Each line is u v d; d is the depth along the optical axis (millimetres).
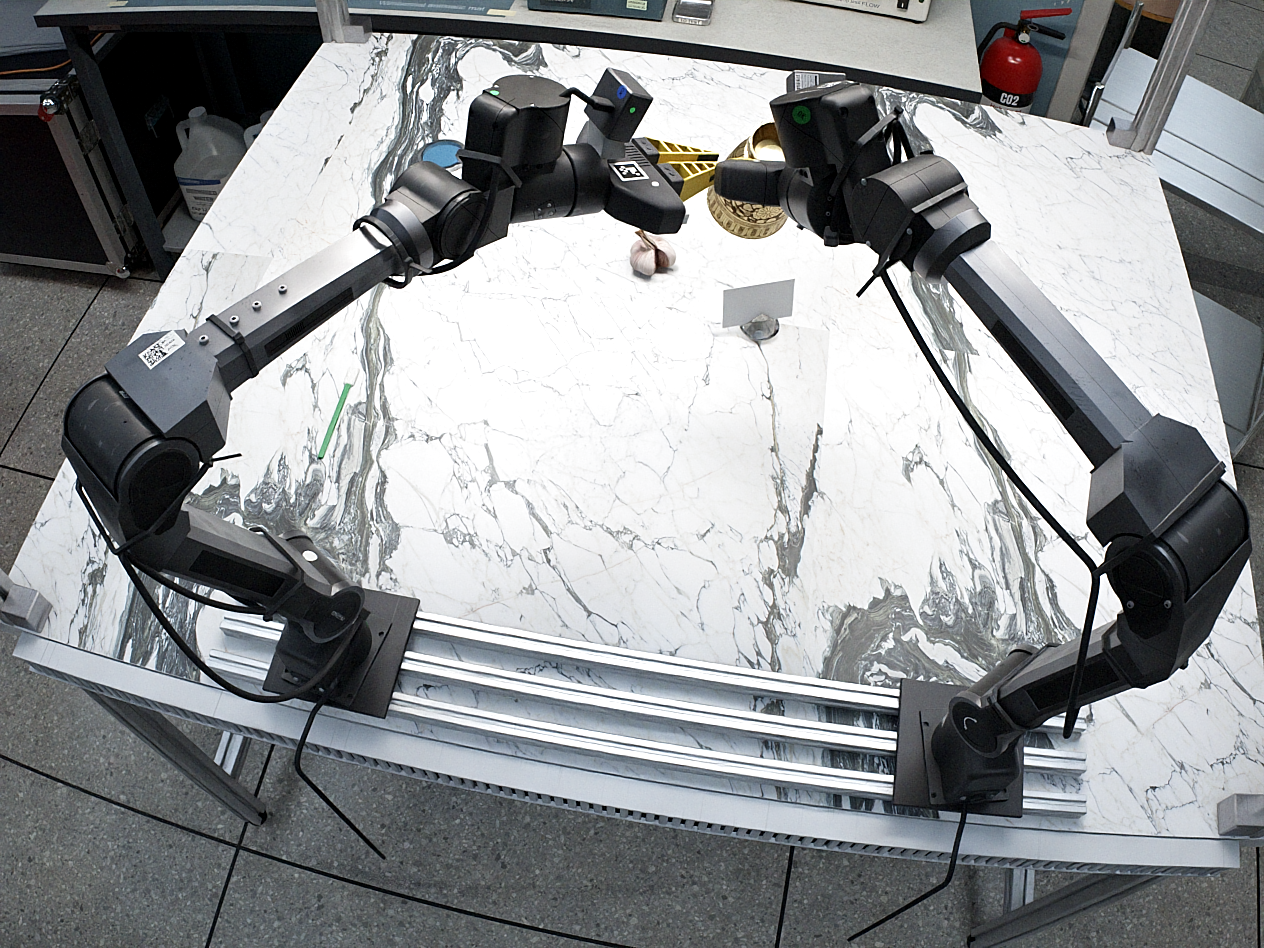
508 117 661
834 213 654
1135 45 2837
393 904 1632
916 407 1140
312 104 1472
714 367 1169
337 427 1111
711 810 874
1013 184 1386
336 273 627
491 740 907
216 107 2658
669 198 754
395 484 1068
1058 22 2073
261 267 1260
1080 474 1088
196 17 1701
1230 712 914
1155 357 1197
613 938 1609
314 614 783
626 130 726
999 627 978
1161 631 523
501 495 1063
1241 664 945
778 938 1610
